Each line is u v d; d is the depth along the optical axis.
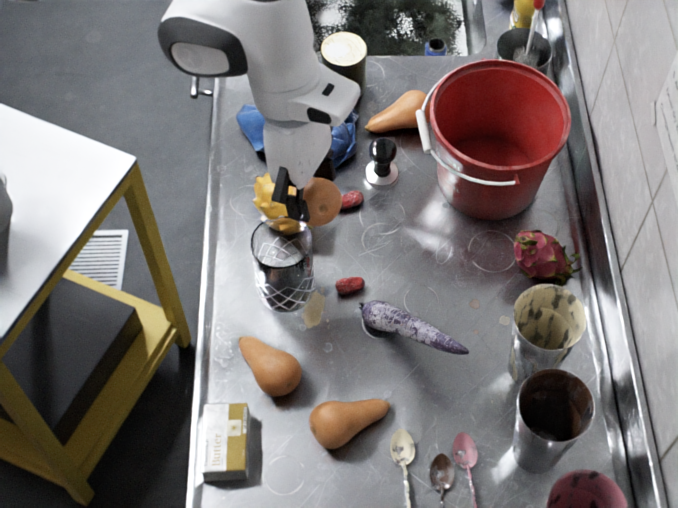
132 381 2.222
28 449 2.116
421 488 1.396
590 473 1.256
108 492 2.228
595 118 1.638
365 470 1.403
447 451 1.429
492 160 1.728
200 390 1.444
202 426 1.416
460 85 1.628
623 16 1.466
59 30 2.984
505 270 1.609
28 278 1.653
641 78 1.387
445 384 1.488
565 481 1.265
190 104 2.869
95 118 2.811
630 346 1.435
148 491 2.237
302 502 1.370
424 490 1.394
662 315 1.320
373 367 1.493
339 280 1.548
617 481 1.426
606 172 1.578
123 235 2.602
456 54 2.066
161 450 2.293
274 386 1.408
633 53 1.421
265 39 1.108
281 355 1.422
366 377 1.483
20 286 1.643
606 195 1.581
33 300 1.643
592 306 1.581
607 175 1.573
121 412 2.195
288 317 1.527
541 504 1.398
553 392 1.375
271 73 1.148
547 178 1.722
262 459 1.399
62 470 1.994
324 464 1.403
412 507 1.380
